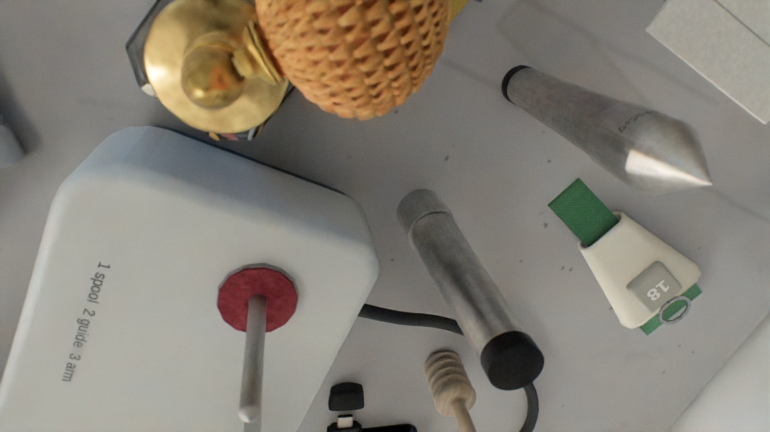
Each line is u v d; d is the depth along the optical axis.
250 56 0.100
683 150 0.127
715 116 0.240
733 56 0.226
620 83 0.225
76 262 0.158
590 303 0.275
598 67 0.221
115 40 0.187
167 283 0.166
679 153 0.126
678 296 0.261
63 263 0.157
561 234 0.254
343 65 0.085
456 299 0.156
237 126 0.122
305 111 0.208
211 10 0.111
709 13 0.216
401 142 0.220
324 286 0.176
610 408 0.313
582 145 0.158
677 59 0.225
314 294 0.177
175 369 0.180
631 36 0.217
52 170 0.202
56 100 0.192
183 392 0.185
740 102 0.237
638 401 0.314
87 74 0.190
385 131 0.217
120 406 0.183
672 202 0.256
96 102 0.194
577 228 0.247
